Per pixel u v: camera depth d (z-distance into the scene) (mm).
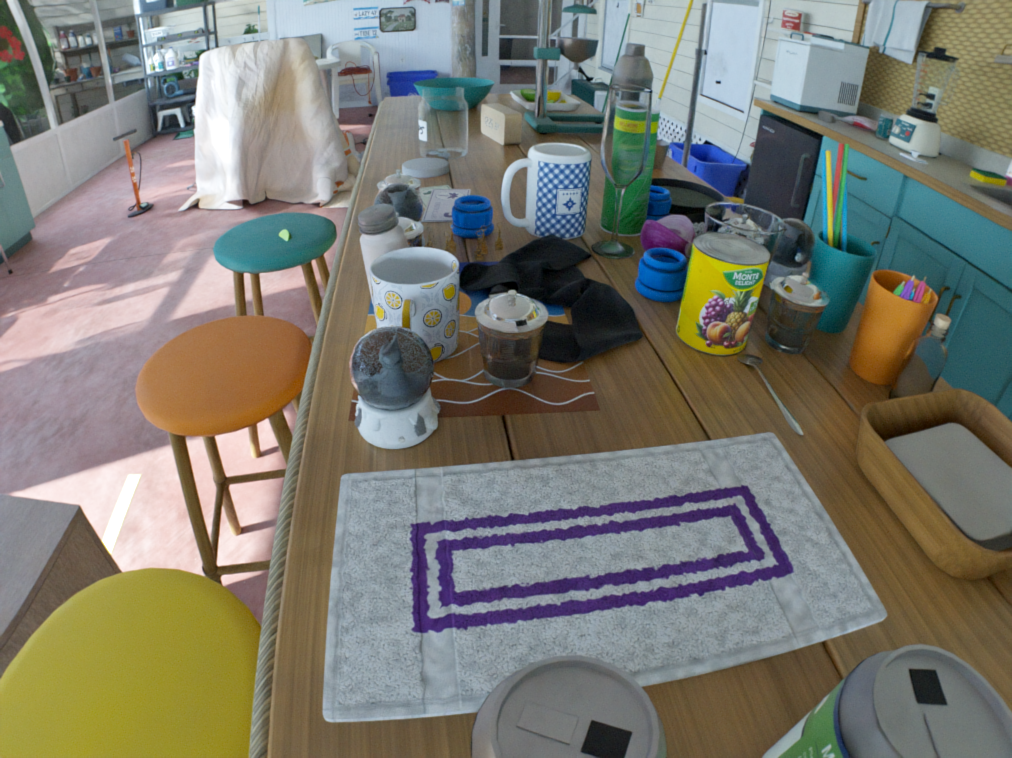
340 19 6002
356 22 6058
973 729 151
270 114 3531
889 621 307
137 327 2329
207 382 925
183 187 4082
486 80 1645
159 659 514
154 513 1485
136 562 1337
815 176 2069
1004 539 335
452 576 343
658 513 386
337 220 3349
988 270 1321
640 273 645
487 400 492
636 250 763
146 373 944
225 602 592
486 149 1193
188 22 6292
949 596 317
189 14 6238
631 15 4985
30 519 772
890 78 2085
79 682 474
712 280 518
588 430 463
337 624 310
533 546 363
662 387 512
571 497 399
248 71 3328
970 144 1728
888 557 350
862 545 361
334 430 456
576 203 756
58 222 3626
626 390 508
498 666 294
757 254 519
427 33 6274
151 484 1577
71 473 1577
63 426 1760
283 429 982
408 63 6456
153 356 994
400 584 336
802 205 2180
